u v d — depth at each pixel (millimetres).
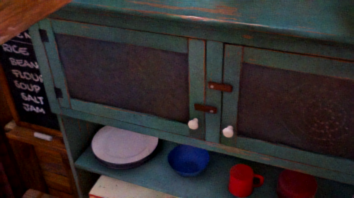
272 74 930
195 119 1088
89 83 1189
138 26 992
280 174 1320
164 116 1145
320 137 978
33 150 2345
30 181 2374
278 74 924
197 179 1395
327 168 1014
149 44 1010
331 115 931
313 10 884
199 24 907
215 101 1033
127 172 1437
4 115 2066
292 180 1297
